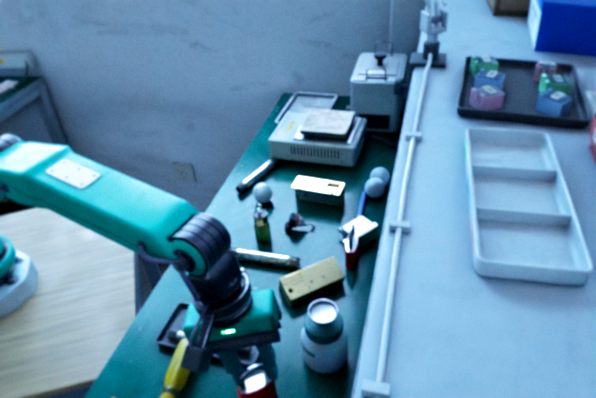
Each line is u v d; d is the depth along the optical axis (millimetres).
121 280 1014
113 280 1016
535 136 511
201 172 1947
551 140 526
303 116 1213
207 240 505
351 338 744
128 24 1628
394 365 319
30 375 837
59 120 1977
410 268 387
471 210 419
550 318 340
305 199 1030
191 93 1730
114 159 2029
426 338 334
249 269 877
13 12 1713
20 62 1805
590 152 503
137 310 979
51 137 1970
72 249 1104
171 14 1566
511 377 306
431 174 489
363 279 839
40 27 1724
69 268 1054
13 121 2051
